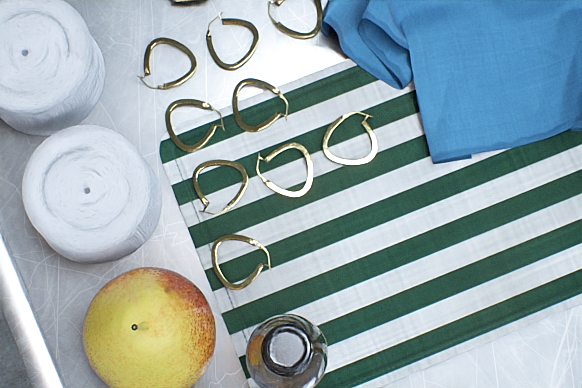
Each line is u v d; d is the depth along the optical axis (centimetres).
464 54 68.4
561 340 67.0
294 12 70.2
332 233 67.7
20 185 68.4
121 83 69.5
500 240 67.7
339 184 68.2
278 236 67.7
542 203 68.0
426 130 67.9
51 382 65.8
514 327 66.8
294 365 55.6
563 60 68.7
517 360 66.8
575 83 67.7
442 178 68.3
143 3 70.3
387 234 67.7
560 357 66.8
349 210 67.9
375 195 68.1
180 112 69.2
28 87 64.6
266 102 69.0
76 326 67.1
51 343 66.9
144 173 63.5
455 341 66.7
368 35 69.3
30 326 66.4
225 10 70.2
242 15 70.2
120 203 63.5
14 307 66.5
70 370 66.7
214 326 63.9
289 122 68.8
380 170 68.3
